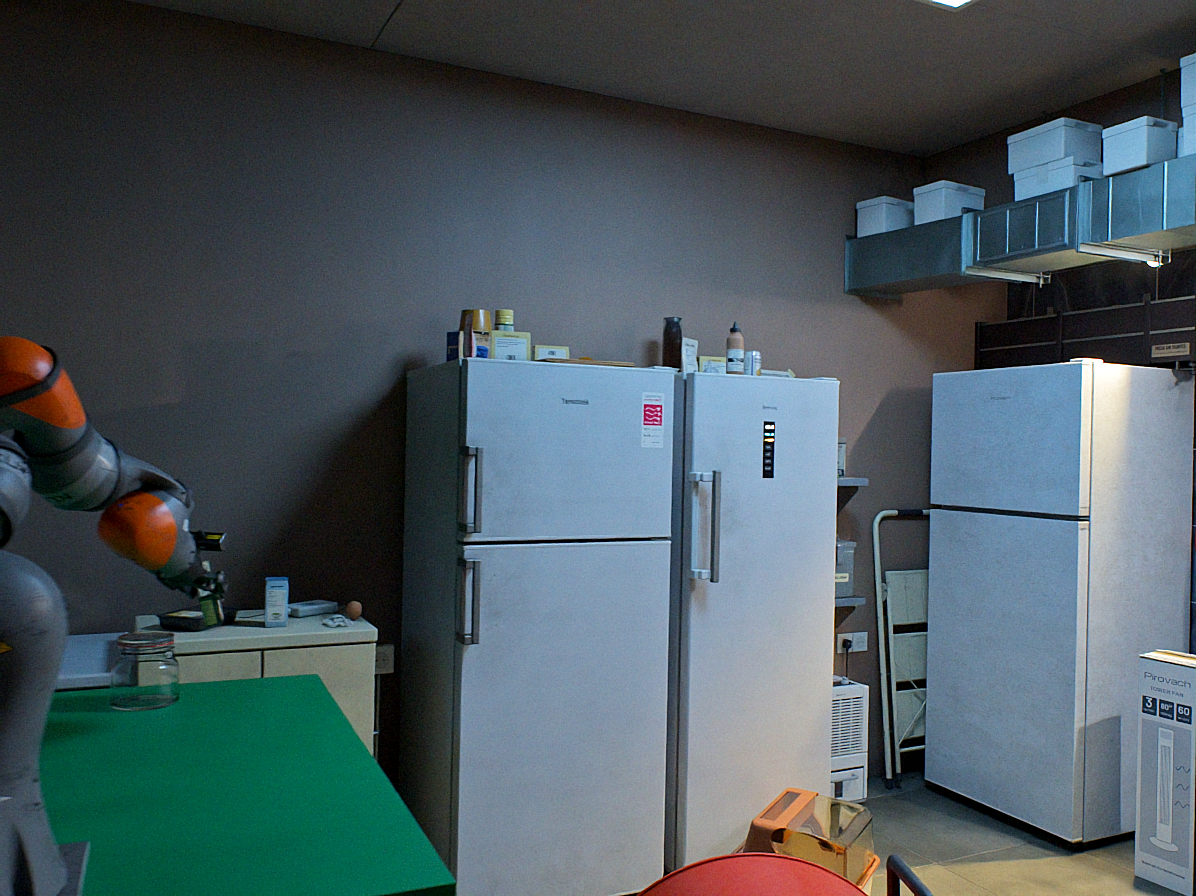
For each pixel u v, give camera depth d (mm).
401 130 3430
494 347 3048
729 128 4022
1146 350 3853
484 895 2842
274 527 3254
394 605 3431
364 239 3376
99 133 3020
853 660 4324
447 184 3504
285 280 3263
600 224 3769
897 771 4217
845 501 4148
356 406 3368
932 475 4211
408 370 3447
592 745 2991
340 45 3336
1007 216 3599
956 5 2853
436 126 3485
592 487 2985
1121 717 3670
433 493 3082
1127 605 3680
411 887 1321
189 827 1509
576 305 3728
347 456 3356
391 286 3418
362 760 1845
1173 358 3758
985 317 4658
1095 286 4285
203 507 3158
